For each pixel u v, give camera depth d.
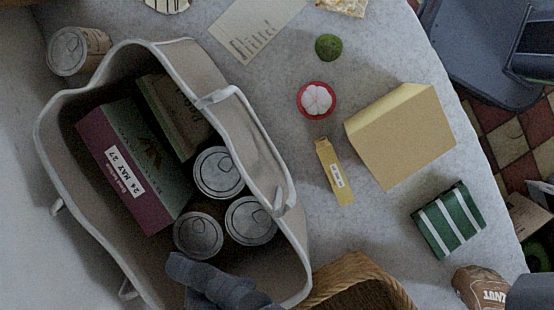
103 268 0.548
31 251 0.425
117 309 0.524
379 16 0.693
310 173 0.747
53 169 0.474
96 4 0.679
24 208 0.450
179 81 0.451
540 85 1.242
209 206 0.670
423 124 0.620
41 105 0.593
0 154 0.448
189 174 0.691
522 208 1.448
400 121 0.619
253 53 0.702
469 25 1.203
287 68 0.710
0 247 0.376
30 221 0.450
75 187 0.509
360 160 0.744
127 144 0.532
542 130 1.527
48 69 0.661
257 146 0.619
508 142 1.535
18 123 0.514
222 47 0.701
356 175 0.749
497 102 1.254
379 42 0.703
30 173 0.494
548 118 1.517
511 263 0.794
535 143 1.538
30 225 0.446
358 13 0.678
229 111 0.541
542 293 0.117
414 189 0.756
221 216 0.673
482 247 0.784
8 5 0.518
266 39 0.698
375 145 0.625
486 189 0.759
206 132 0.607
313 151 0.739
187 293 0.223
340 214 0.763
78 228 0.541
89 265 0.521
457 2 1.188
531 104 1.256
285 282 0.560
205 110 0.461
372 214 0.765
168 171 0.615
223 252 0.773
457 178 0.753
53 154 0.492
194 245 0.651
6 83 0.520
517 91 1.246
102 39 0.653
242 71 0.710
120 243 0.532
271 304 0.195
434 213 0.745
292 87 0.717
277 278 0.597
